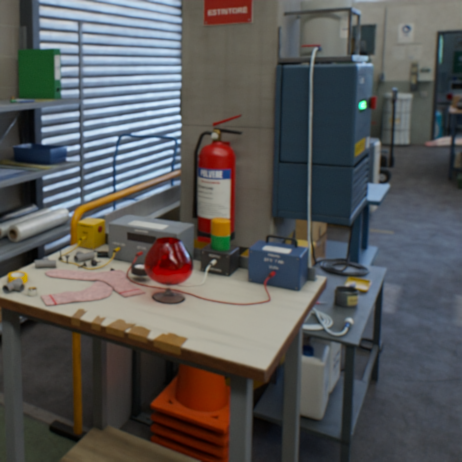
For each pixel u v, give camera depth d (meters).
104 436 2.049
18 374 1.654
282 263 1.577
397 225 5.347
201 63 2.402
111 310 1.460
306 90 2.154
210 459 2.152
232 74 2.332
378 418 2.417
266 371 1.159
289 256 1.565
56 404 2.562
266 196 2.306
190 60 2.428
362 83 2.164
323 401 2.104
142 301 1.514
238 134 2.238
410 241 4.852
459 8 10.279
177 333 1.326
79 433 2.297
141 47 5.197
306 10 2.214
